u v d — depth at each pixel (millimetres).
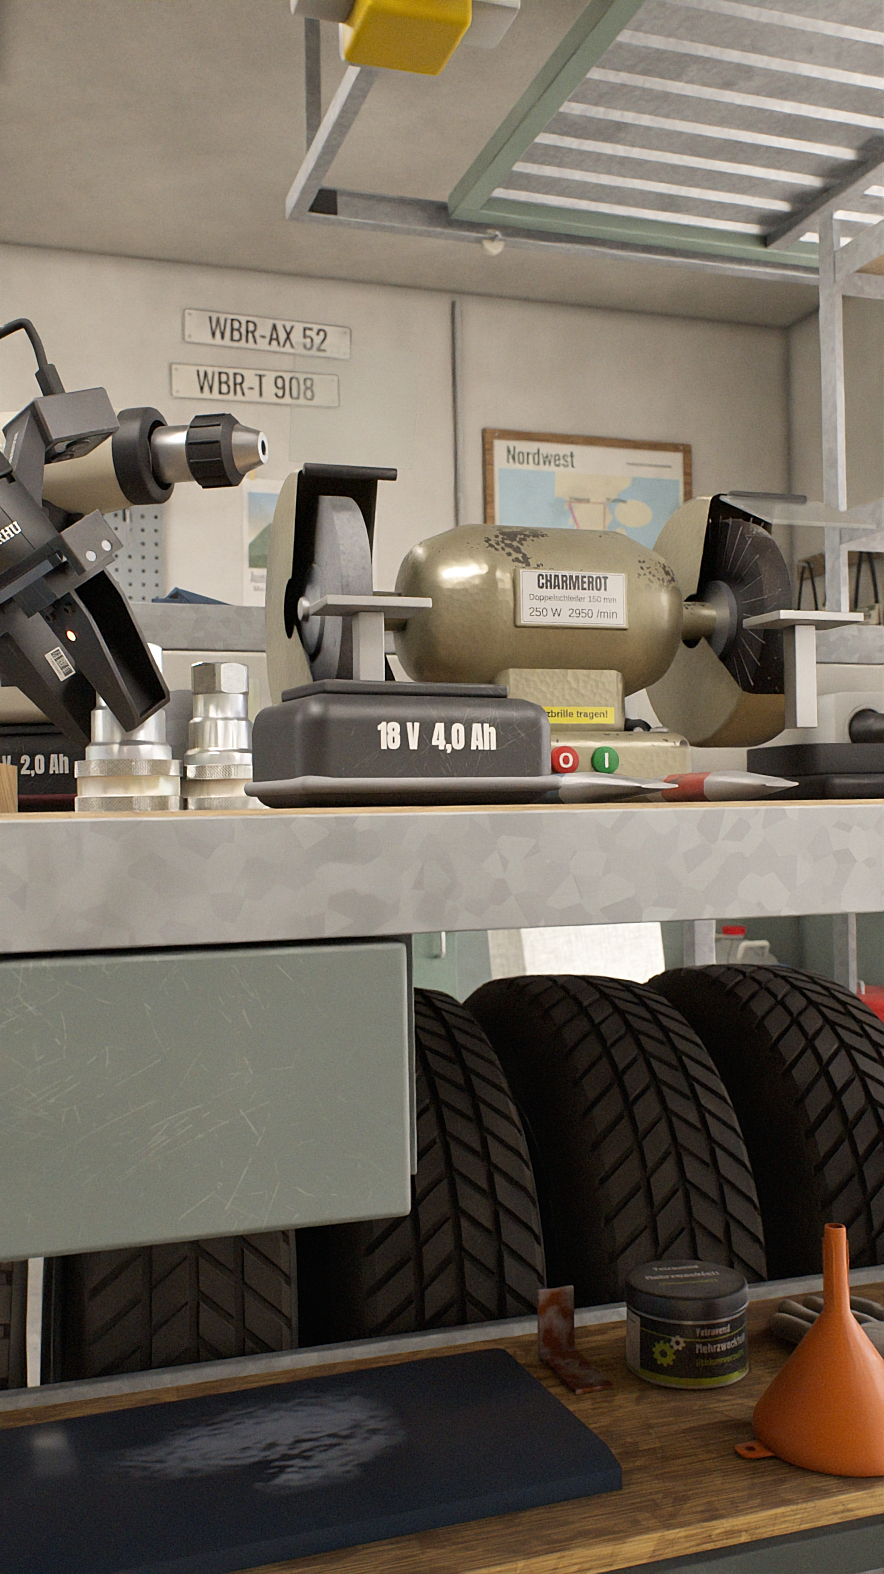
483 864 457
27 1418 1025
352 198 2520
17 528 642
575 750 889
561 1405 985
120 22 2832
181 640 1162
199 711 779
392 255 4040
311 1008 439
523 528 932
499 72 3050
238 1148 430
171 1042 424
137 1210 420
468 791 559
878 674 1288
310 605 902
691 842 482
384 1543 840
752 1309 1221
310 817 439
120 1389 1135
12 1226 409
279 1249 1232
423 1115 1334
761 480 4682
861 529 1825
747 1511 871
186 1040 426
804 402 4632
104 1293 1173
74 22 2829
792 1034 1524
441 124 3276
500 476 4370
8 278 3914
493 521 4351
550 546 916
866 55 2073
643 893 475
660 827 478
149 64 2992
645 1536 845
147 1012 422
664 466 4556
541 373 4431
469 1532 852
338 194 2505
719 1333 1057
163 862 424
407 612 824
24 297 3926
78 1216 415
